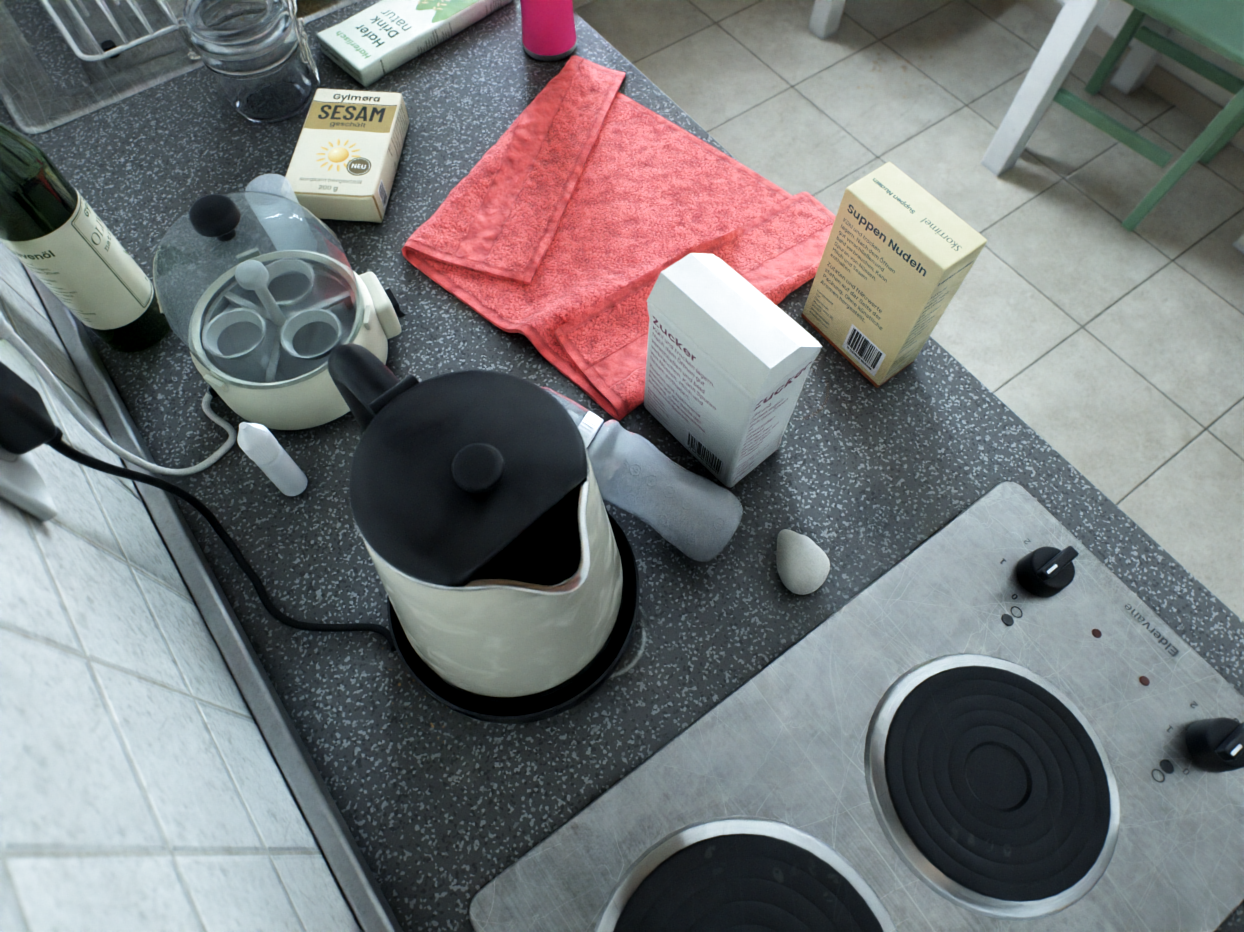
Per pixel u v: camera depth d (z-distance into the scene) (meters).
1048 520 0.604
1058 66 1.720
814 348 0.502
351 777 0.525
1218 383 1.729
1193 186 1.988
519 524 0.371
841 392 0.660
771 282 0.692
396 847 0.507
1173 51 1.930
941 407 0.654
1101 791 0.507
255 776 0.464
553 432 0.390
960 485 0.622
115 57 0.843
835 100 2.121
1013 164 1.999
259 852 0.404
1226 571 1.538
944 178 1.997
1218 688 0.548
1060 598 0.577
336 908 0.456
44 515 0.397
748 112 2.099
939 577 0.583
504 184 0.749
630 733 0.539
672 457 0.632
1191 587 0.586
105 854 0.281
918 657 0.557
